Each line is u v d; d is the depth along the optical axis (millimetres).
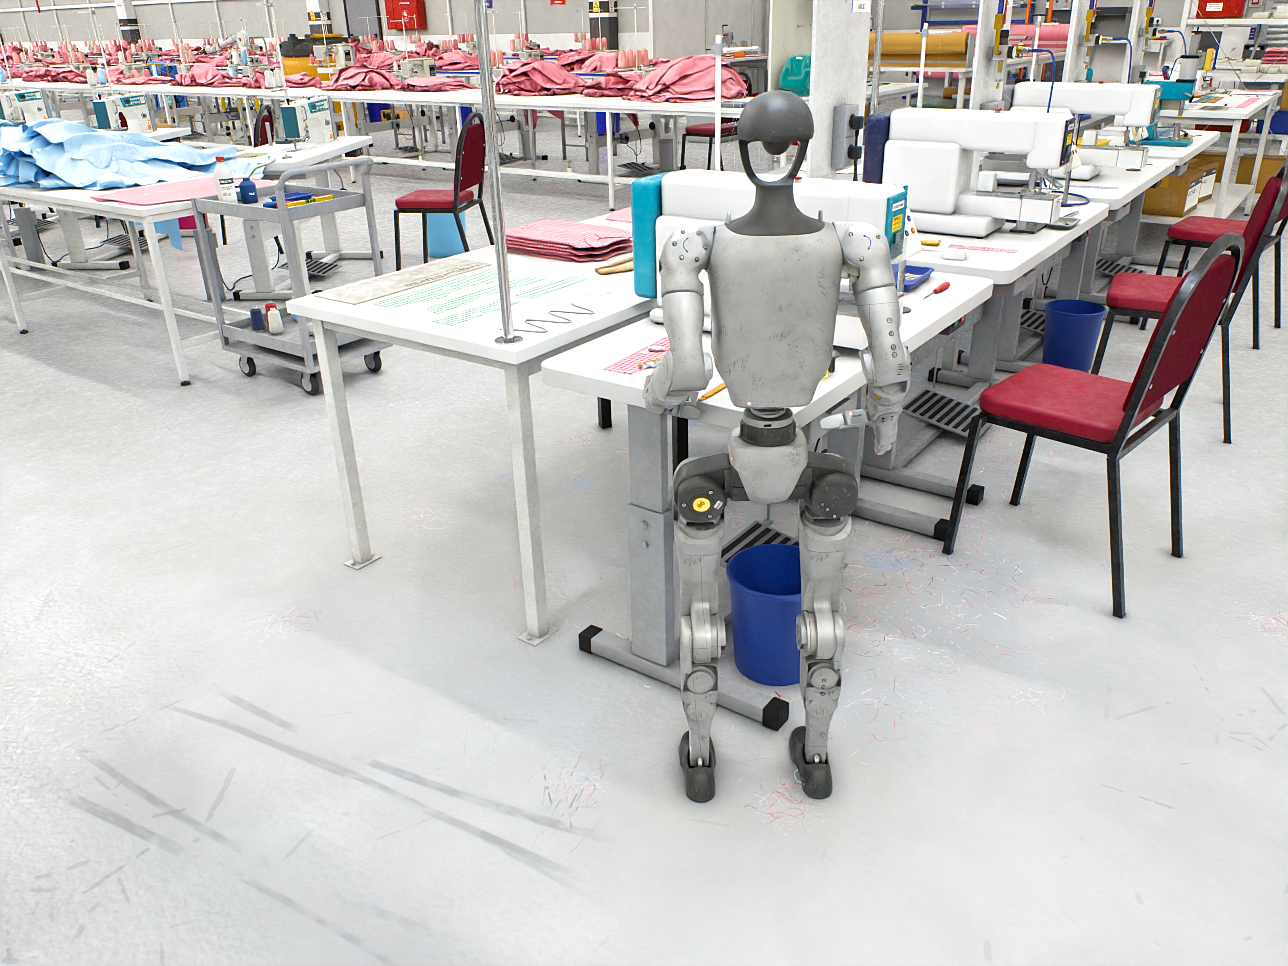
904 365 1539
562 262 2876
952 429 3538
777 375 1602
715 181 2179
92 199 4271
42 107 7671
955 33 9680
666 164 9645
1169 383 2470
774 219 1510
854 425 1807
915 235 2369
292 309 2547
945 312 2390
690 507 1732
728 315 1556
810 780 1979
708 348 2179
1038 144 2970
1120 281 3683
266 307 4382
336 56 11743
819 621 1850
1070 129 2954
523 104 8002
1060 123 2915
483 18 1911
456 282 2684
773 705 2177
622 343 2227
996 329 3922
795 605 2204
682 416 1873
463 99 8353
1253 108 5739
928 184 3176
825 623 1848
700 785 1972
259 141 6435
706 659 1858
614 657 2401
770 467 1677
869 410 1744
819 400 1895
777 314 1552
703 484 1707
